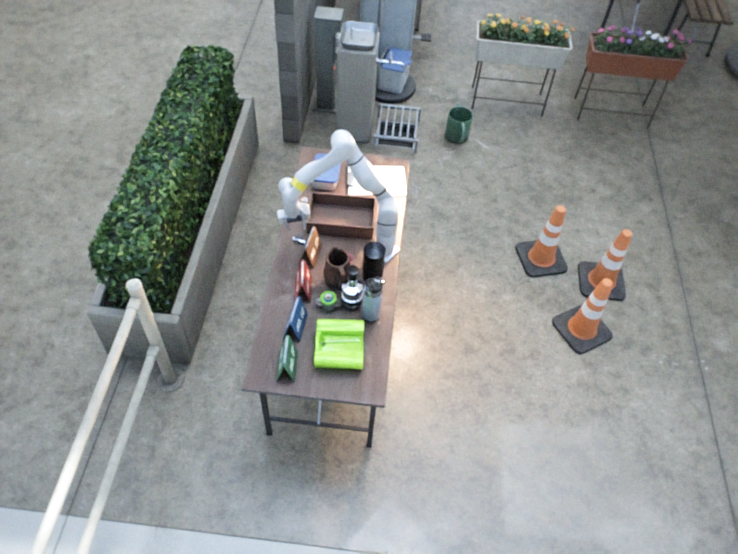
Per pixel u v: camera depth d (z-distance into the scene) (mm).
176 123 3607
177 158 3449
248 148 4431
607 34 4602
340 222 3385
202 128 3730
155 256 3102
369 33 4335
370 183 2886
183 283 3464
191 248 3657
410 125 4953
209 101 3760
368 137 4754
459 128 4723
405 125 4958
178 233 3445
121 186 3321
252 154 4570
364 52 4219
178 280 3523
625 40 4663
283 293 3113
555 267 4158
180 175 3393
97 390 2663
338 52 4233
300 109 4632
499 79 5139
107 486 2837
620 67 4696
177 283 3487
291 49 4169
